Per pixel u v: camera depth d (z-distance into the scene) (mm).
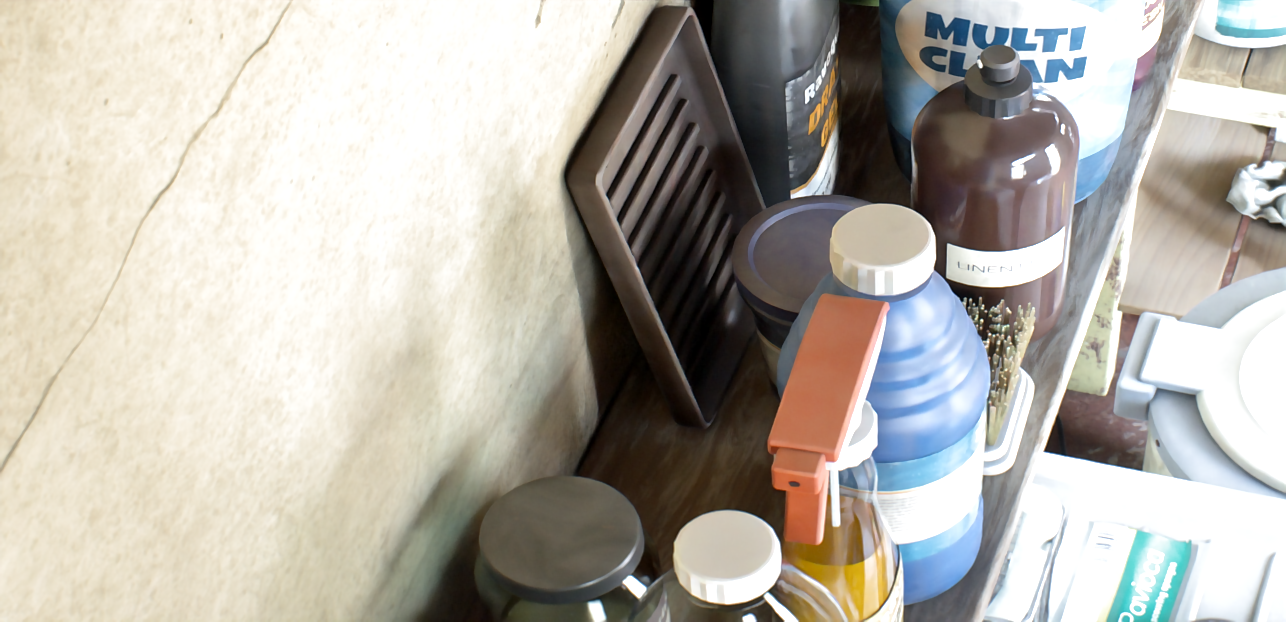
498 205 1146
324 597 1065
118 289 820
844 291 1129
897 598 1216
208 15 831
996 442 1355
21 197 748
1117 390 2532
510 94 1123
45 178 758
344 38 939
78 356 806
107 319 818
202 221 866
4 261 748
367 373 1046
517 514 1144
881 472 1198
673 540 1338
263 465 968
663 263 1328
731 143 1372
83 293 799
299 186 934
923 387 1161
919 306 1138
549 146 1192
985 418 1230
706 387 1397
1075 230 1475
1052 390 1400
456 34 1044
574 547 1132
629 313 1300
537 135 1172
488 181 1125
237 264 901
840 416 1047
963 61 1388
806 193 1429
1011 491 1356
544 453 1309
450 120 1062
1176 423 2505
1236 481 2459
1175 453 2486
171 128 827
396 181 1023
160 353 861
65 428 810
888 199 1492
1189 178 3191
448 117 1059
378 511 1100
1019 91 1270
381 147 999
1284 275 2627
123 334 832
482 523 1142
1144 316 2580
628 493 1358
